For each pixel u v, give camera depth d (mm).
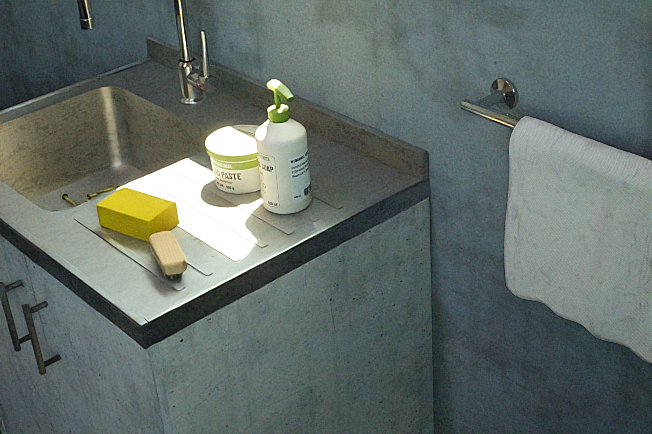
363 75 1735
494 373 1778
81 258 1572
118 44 2342
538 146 1379
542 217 1426
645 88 1321
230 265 1529
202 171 1783
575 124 1432
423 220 1738
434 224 1746
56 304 1698
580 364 1609
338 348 1707
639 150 1366
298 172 1610
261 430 1651
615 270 1352
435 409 1954
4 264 1825
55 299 1692
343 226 1611
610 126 1387
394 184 1701
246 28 1939
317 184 1718
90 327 1619
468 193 1652
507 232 1490
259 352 1584
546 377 1681
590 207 1363
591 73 1377
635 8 1286
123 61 2355
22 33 2720
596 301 1394
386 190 1686
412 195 1696
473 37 1513
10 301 1882
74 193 2126
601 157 1315
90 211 1692
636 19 1292
